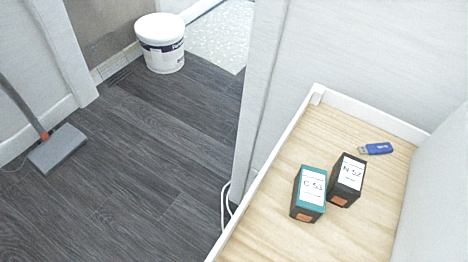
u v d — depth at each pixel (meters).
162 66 1.542
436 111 0.418
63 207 1.034
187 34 1.877
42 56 1.081
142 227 1.017
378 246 0.308
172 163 1.205
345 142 0.407
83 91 1.328
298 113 0.397
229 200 1.112
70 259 0.913
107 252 0.945
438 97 0.402
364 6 0.379
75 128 1.236
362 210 0.337
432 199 0.267
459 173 0.244
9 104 1.044
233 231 0.309
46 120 1.228
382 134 0.423
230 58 1.739
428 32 0.352
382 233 0.318
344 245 0.307
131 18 1.503
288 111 0.603
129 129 1.310
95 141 1.250
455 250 0.207
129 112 1.380
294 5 0.437
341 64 0.461
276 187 0.349
